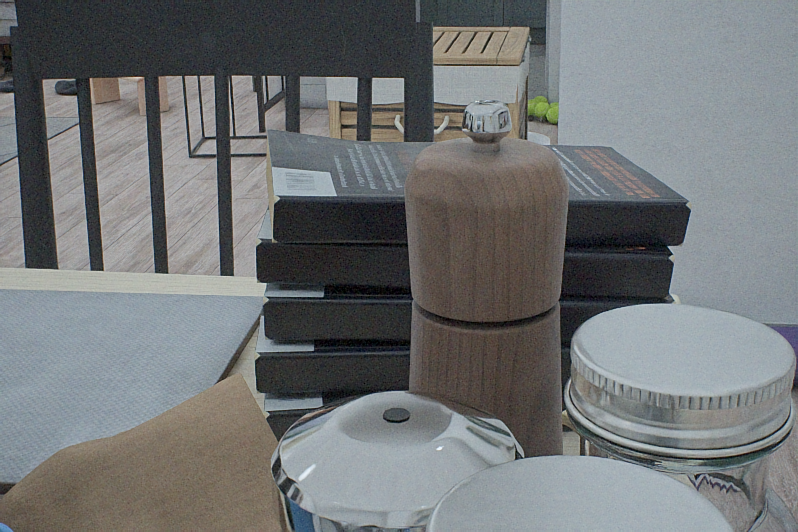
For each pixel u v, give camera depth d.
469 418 0.234
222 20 1.001
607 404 0.232
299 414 0.479
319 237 0.454
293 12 0.987
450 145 0.323
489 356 0.315
